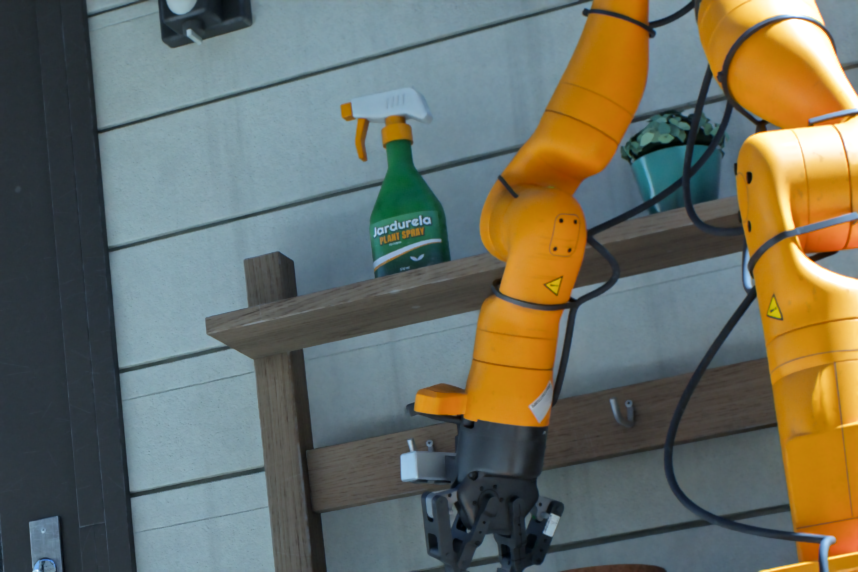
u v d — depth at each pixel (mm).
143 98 3086
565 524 2750
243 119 3018
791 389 1830
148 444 2999
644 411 2671
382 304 2710
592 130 2169
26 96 3177
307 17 3004
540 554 2258
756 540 2654
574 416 2704
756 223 1863
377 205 2747
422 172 2911
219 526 2938
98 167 3087
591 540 2742
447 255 2715
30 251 3134
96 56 3127
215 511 2943
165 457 2985
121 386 3029
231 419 2955
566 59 2846
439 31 2923
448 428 2767
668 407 2660
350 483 2808
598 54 2172
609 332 2766
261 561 2906
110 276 3060
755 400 2619
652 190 2594
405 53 2937
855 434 1792
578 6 2850
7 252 3149
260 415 2856
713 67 2026
